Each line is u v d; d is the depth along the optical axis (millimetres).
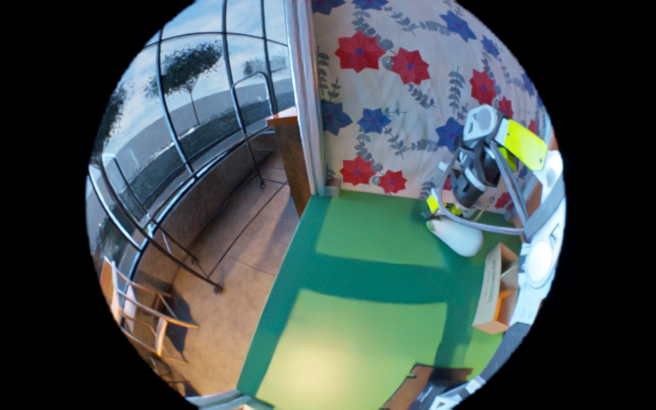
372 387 90
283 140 511
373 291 222
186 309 643
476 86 114
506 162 77
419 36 99
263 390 82
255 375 105
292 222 1314
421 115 222
